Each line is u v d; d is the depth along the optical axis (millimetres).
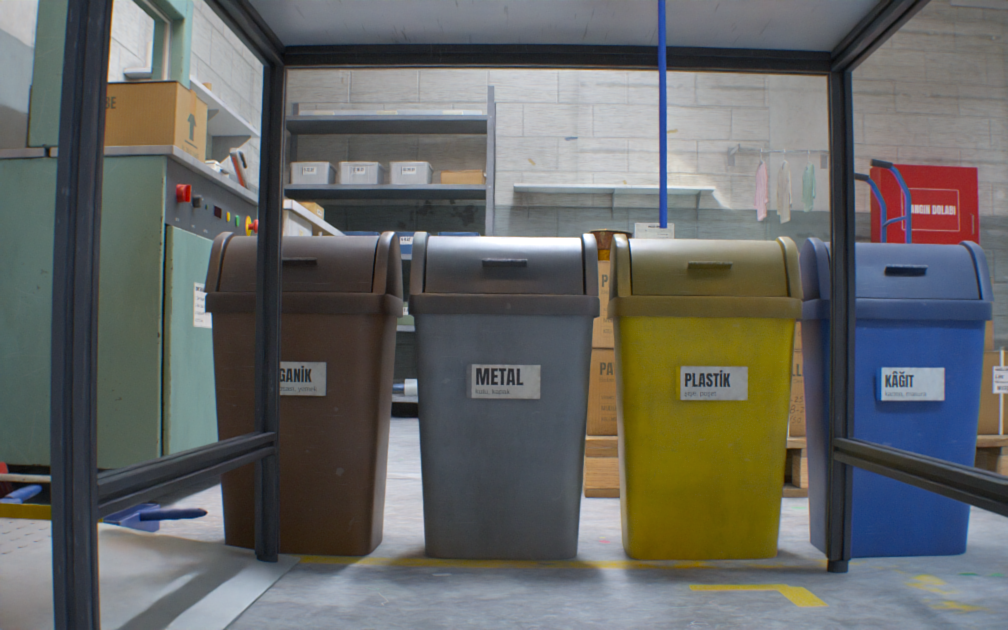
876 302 1969
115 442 2472
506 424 1993
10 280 2487
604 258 4833
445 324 1988
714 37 1818
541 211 6880
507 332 1989
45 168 2492
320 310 1983
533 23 1765
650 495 1991
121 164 2489
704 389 1972
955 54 6858
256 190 6203
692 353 1984
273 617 1510
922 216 6620
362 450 2001
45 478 1953
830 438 1877
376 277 2007
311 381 1984
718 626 1487
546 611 1585
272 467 1875
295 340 1996
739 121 6873
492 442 1993
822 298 1986
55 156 2489
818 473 2067
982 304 1962
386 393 2105
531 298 1980
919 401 1977
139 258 2482
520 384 1979
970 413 1976
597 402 3011
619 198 6874
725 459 1987
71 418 1054
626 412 2010
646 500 1992
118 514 2234
